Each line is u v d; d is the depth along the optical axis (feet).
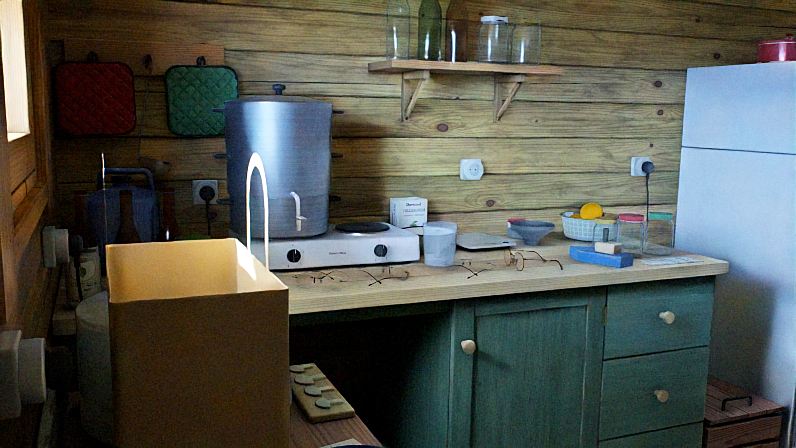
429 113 7.588
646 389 6.777
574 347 6.407
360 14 7.162
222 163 6.850
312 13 6.969
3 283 2.060
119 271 3.407
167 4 6.463
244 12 6.726
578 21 8.119
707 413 7.314
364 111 7.313
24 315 3.394
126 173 6.251
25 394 2.233
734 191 8.170
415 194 7.662
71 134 6.164
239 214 6.111
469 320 5.929
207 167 6.803
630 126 8.604
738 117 8.074
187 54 6.526
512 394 6.225
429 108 7.580
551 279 6.040
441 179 7.753
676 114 8.843
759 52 8.063
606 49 8.316
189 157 6.727
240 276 3.496
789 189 7.517
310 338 7.445
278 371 2.621
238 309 2.534
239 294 2.528
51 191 4.368
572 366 6.429
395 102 7.426
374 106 7.345
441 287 5.653
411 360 6.716
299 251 6.080
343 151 7.289
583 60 8.219
